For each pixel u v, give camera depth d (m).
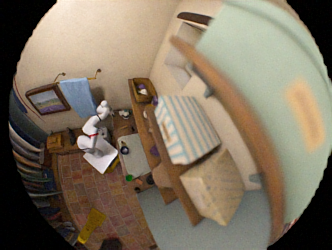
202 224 0.192
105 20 0.332
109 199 1.057
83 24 0.257
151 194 0.691
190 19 0.376
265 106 0.078
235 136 0.327
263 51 0.062
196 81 0.469
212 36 0.114
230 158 0.289
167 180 0.504
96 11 0.234
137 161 1.029
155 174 0.523
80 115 0.722
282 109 0.059
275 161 0.055
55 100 0.510
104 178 1.242
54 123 0.734
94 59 0.547
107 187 1.174
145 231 0.901
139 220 1.027
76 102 0.577
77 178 0.952
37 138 0.545
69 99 0.505
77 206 0.628
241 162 0.302
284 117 0.058
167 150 0.344
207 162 0.302
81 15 0.187
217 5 0.218
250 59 0.080
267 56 0.060
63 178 0.764
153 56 0.813
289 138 0.052
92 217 0.584
